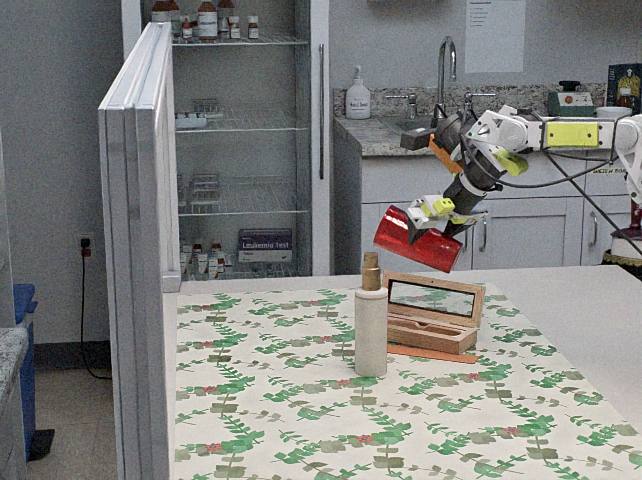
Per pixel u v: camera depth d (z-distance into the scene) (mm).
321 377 1815
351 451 1539
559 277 2385
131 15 3105
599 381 1793
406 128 3767
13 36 3704
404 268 3447
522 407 1688
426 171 3370
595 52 3968
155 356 961
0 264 2512
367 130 3565
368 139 3382
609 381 1793
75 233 3889
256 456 1525
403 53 3882
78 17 3715
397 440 1574
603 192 3459
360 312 1791
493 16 3888
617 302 2208
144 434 987
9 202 3839
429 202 1855
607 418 1646
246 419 1649
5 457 1615
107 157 915
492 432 1599
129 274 940
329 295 2262
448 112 3928
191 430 1612
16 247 3880
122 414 971
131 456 981
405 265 3445
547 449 1542
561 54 3954
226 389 1766
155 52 1472
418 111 3914
